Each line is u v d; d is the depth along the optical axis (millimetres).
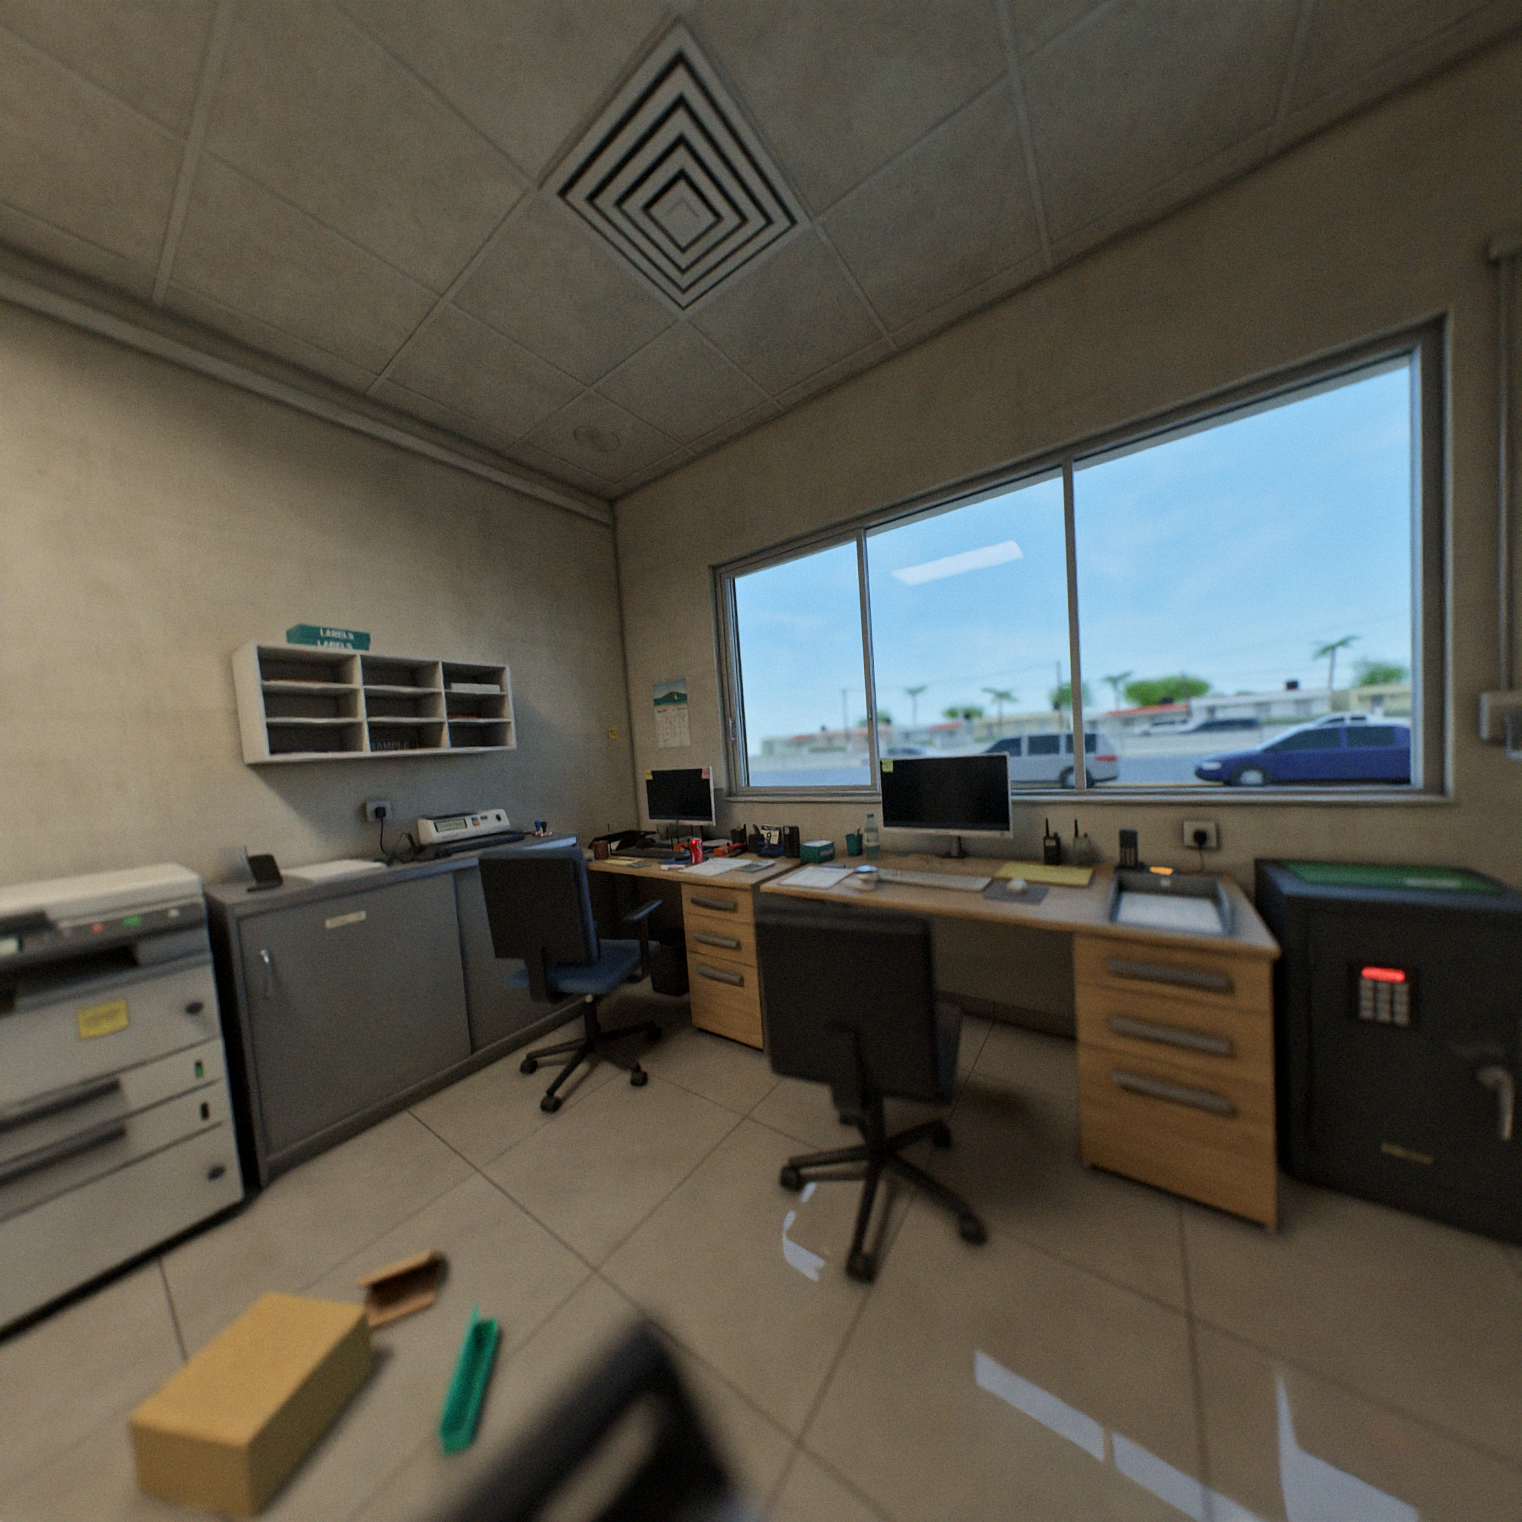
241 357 2004
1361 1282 1140
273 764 2046
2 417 1572
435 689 2252
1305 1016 1361
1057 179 1608
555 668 3060
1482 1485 834
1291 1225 1278
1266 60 1351
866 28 1237
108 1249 1325
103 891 1340
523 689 2895
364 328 1970
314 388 2183
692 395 2465
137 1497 931
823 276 1886
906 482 2313
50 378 1645
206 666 1905
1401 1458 870
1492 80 1355
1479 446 1415
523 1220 1442
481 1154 1699
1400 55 1358
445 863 2074
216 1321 1228
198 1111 1456
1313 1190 1366
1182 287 1734
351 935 1829
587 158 1460
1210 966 1267
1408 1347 1020
